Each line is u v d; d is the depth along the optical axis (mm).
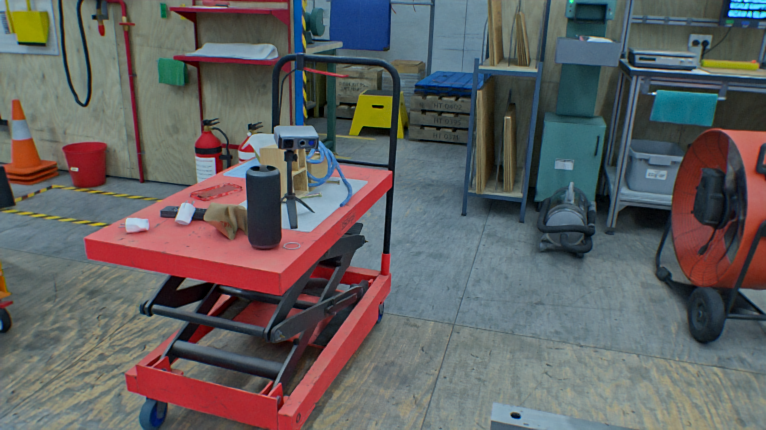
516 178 3680
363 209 1784
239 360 1622
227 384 1920
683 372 2049
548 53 3714
